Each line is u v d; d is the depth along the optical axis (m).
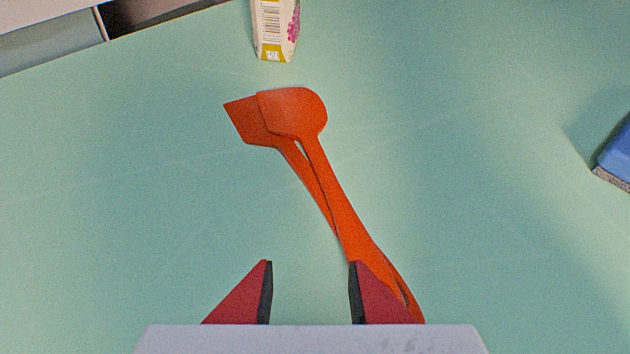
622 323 0.223
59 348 0.208
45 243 0.251
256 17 0.356
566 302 0.231
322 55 0.401
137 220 0.264
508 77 0.383
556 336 0.218
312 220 0.267
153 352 0.080
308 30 0.434
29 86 0.360
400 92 0.363
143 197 0.277
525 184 0.292
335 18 0.454
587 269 0.246
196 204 0.274
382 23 0.448
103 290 0.231
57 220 0.263
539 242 0.258
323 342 0.083
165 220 0.265
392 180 0.292
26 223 0.261
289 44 0.375
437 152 0.312
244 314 0.118
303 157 0.297
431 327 0.087
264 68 0.384
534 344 0.215
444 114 0.343
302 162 0.293
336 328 0.087
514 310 0.227
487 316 0.225
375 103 0.351
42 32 0.460
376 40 0.423
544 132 0.331
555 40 0.434
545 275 0.243
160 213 0.268
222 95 0.355
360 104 0.350
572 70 0.395
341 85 0.368
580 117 0.345
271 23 0.357
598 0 0.507
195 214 0.268
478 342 0.083
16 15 0.416
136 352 0.080
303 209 0.273
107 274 0.238
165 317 0.221
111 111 0.338
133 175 0.290
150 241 0.254
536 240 0.259
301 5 0.474
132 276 0.237
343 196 0.261
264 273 0.139
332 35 0.428
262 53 0.383
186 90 0.359
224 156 0.305
